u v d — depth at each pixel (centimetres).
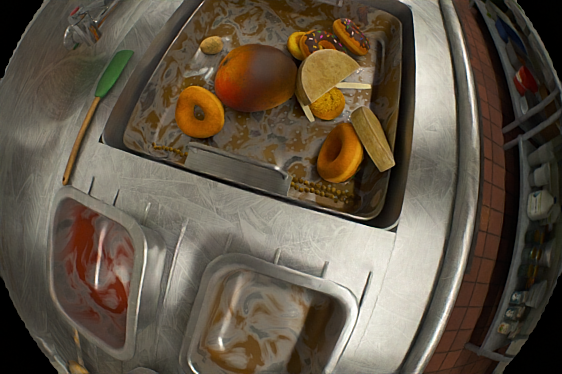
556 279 30.7
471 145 29.9
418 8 39.8
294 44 45.5
